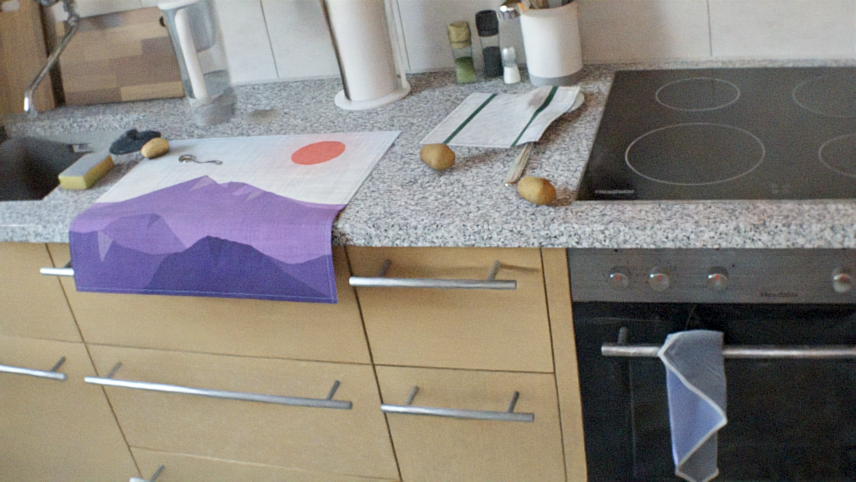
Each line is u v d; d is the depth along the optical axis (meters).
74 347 1.775
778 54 1.674
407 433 1.601
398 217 1.381
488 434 1.546
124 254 1.527
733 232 1.202
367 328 1.513
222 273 1.467
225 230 1.456
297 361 1.597
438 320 1.460
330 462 1.699
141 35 2.053
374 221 1.384
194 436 1.787
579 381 1.444
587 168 1.401
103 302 1.683
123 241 1.524
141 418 1.814
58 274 1.594
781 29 1.649
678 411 1.307
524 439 1.527
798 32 1.640
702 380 1.269
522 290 1.386
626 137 1.472
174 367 1.706
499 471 1.580
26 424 1.970
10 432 2.011
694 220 1.225
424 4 1.851
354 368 1.564
